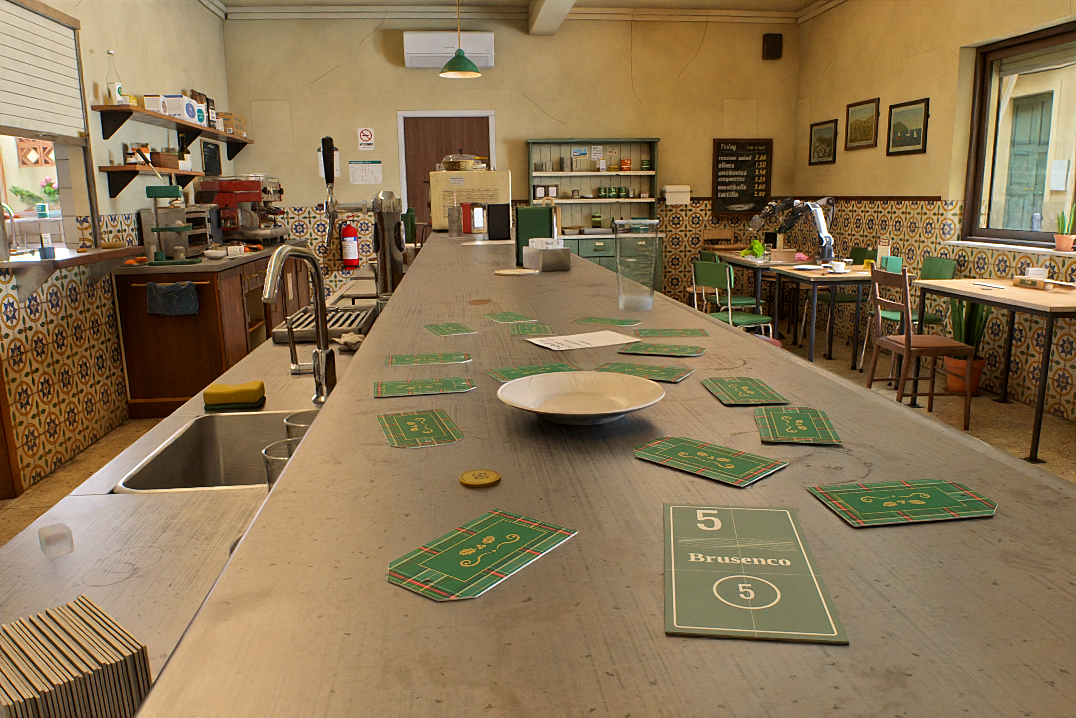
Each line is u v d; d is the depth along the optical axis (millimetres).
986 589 308
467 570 332
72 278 3901
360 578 328
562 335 901
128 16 4675
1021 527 365
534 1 6427
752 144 7422
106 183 4328
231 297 4684
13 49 3345
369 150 7053
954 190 5172
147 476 1018
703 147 7399
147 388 4490
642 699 246
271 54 6781
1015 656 262
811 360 4823
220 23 6632
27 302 3467
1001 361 4725
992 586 310
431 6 6796
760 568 329
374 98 6962
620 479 440
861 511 384
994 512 383
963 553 340
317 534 373
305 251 1212
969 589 309
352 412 588
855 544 352
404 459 479
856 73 6287
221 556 748
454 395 634
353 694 250
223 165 6627
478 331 937
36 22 3544
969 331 4706
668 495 415
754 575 323
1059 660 259
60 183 4060
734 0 6744
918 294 5578
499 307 1140
